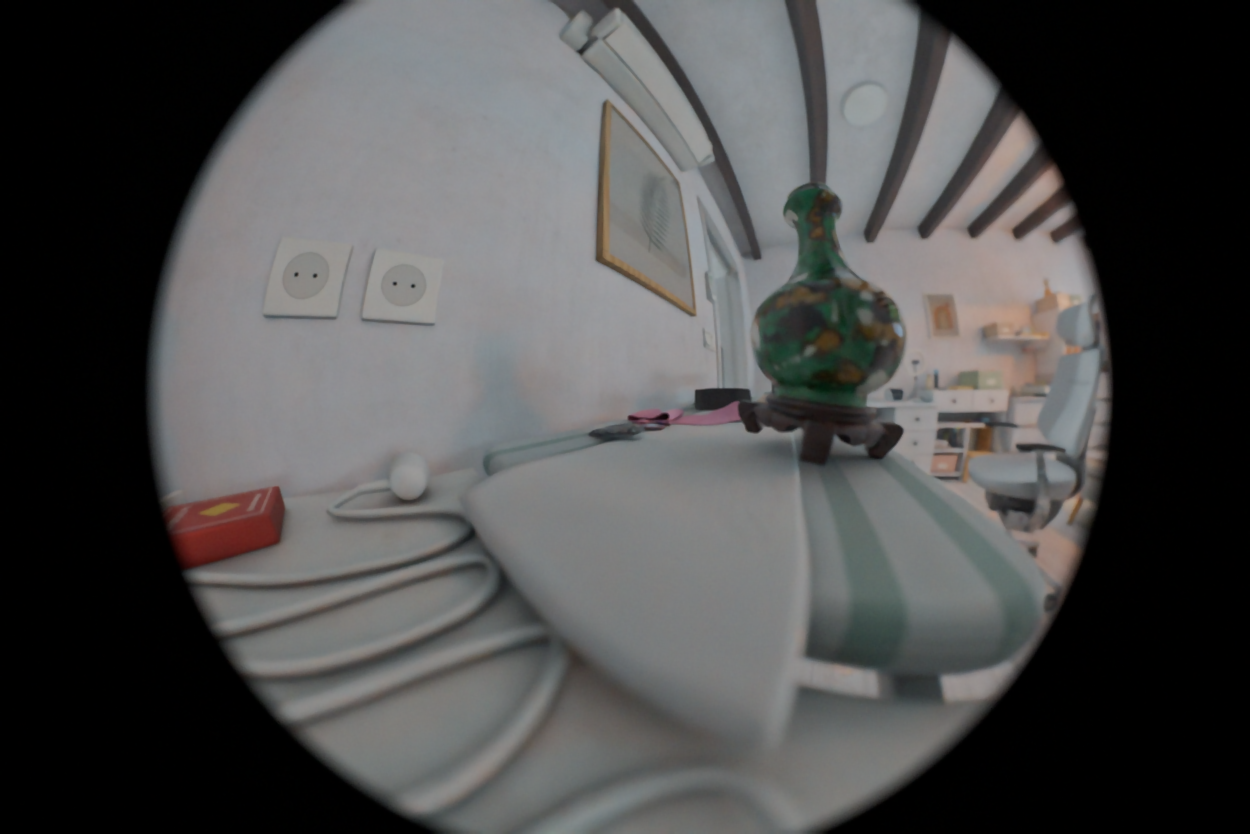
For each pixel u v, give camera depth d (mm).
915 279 1105
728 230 1766
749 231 1738
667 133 631
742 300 1850
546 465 142
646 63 324
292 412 77
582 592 50
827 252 115
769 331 132
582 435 264
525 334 296
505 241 257
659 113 531
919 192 604
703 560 54
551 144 288
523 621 53
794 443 175
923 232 880
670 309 653
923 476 64
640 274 491
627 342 483
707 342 896
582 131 344
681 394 702
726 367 2010
